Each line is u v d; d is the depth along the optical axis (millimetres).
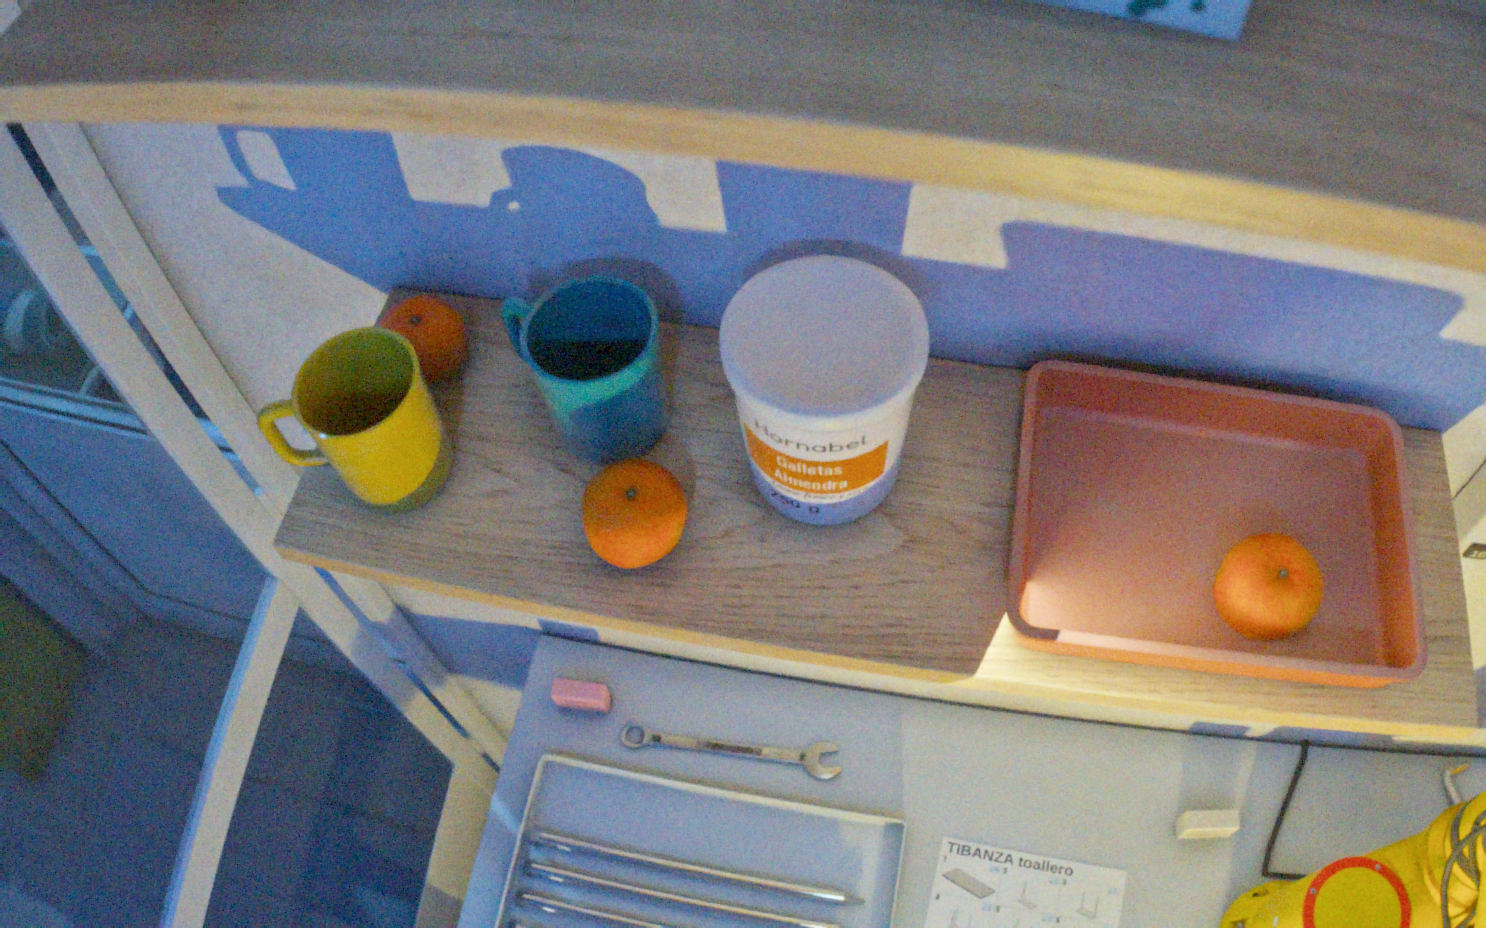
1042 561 634
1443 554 641
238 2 336
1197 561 635
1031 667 600
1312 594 576
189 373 861
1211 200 292
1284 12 332
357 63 311
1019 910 1101
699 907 1083
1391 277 593
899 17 321
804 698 1243
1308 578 579
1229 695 590
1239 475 670
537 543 640
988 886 1117
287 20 327
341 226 710
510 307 642
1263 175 285
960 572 634
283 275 769
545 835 1120
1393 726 581
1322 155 291
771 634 610
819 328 572
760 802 1164
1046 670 599
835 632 611
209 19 331
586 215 666
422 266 734
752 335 569
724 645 618
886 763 1199
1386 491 640
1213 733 1222
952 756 1204
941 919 1096
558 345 663
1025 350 706
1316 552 638
